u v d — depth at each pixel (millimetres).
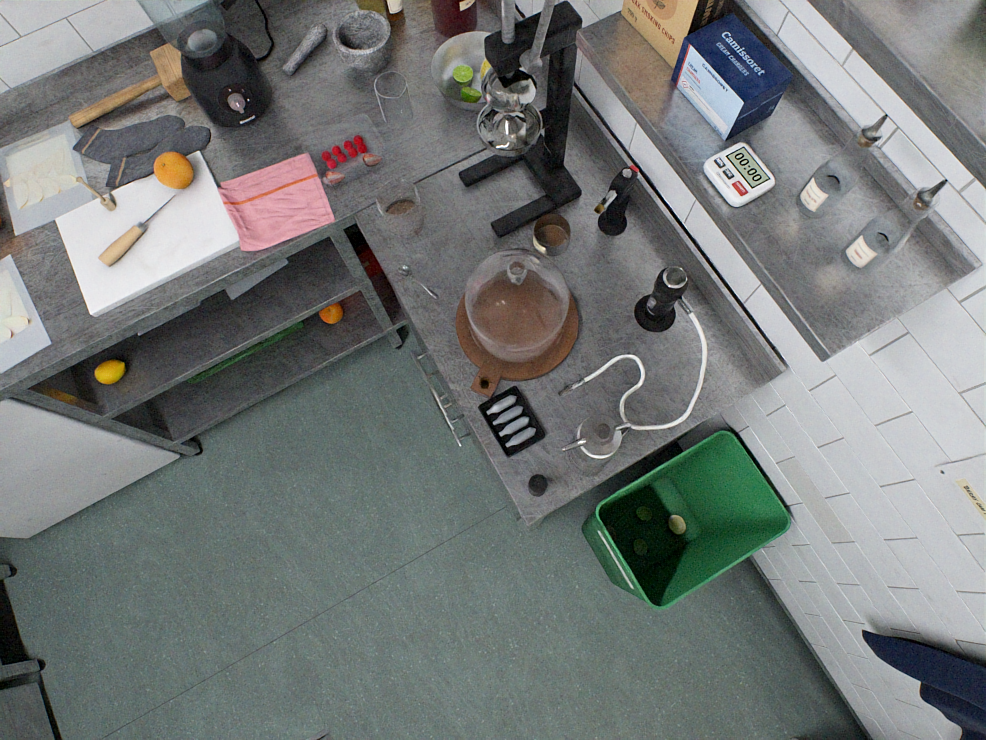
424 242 1298
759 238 728
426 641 1891
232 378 1954
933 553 1030
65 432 1550
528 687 1845
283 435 2098
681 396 1184
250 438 2097
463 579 1944
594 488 2020
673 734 1797
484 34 1383
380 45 1347
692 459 1744
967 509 893
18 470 1587
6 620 1933
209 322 1634
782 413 1262
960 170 658
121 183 1348
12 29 1287
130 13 1386
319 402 2131
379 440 2085
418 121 1393
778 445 1345
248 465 2069
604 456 959
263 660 1884
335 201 1334
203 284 1281
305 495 2035
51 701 1859
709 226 1166
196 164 1348
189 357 1605
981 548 918
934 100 430
